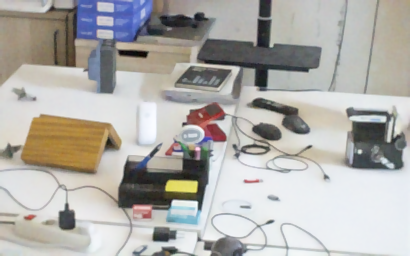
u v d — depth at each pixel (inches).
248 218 100.15
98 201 101.35
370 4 162.48
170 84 131.58
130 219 97.38
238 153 115.50
